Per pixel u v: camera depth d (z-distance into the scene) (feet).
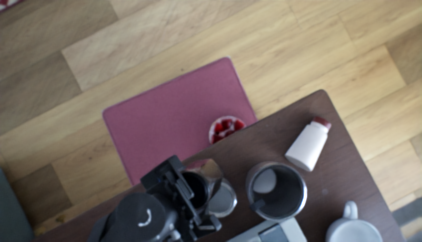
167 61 5.544
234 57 5.546
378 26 5.557
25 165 5.502
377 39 5.552
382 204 3.010
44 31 5.554
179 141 3.993
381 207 3.009
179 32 5.555
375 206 3.009
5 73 5.537
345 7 5.564
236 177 3.014
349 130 5.517
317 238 3.002
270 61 5.543
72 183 5.495
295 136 3.023
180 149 3.992
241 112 3.991
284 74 5.538
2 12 5.562
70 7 5.563
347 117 5.522
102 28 5.556
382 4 5.566
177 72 5.540
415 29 5.556
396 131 5.517
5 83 5.534
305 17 5.560
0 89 5.532
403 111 5.524
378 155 5.507
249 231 2.913
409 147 5.511
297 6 5.564
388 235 3.003
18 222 4.890
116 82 5.535
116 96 5.530
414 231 5.480
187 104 3.988
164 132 3.994
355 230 2.978
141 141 3.975
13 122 5.519
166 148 3.998
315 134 2.861
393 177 5.501
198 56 5.546
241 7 5.566
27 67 5.542
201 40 5.553
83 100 5.528
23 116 5.521
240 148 3.021
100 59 5.543
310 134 2.867
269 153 3.020
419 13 5.563
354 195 3.011
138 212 1.512
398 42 5.551
